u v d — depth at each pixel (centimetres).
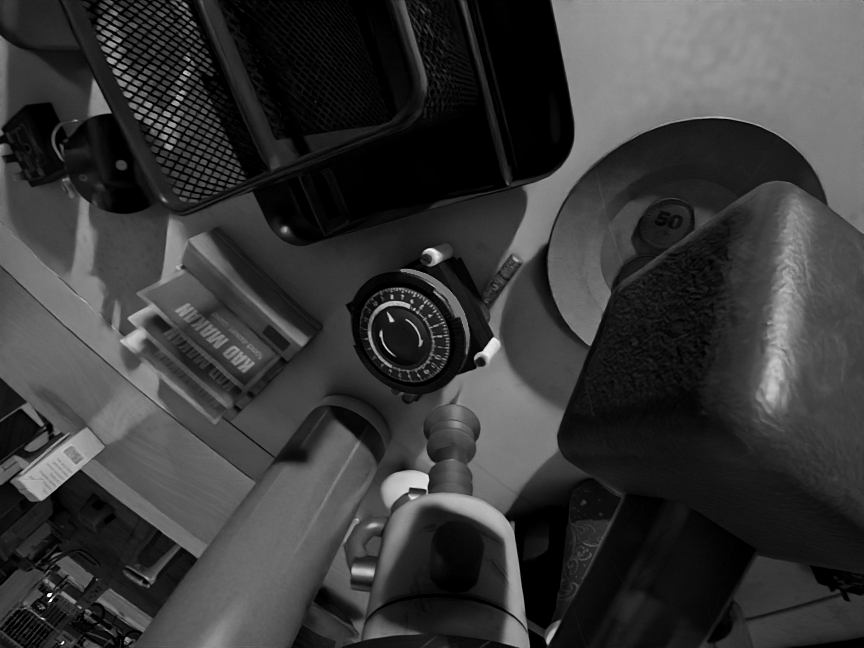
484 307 22.3
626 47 15.4
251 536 20.5
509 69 16.1
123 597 657.5
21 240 34.4
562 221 18.5
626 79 16.0
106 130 20.9
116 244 30.4
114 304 34.6
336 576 51.3
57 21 18.6
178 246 28.4
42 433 276.9
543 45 15.3
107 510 352.8
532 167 17.9
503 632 7.3
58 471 46.7
